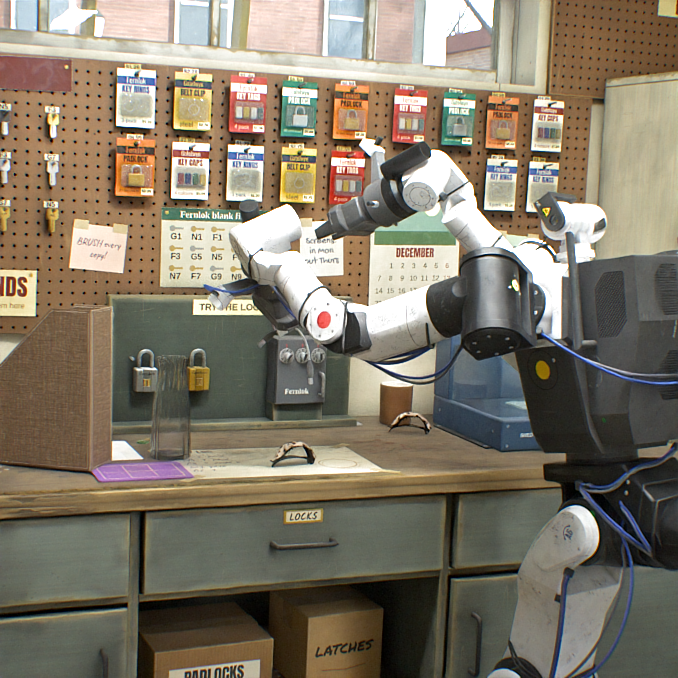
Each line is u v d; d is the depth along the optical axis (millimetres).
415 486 2444
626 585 2676
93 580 2233
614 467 1944
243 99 2798
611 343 1896
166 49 2891
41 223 2698
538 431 2026
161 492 2251
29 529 2178
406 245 3027
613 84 3146
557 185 3166
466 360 2928
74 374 2319
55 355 2325
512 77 3230
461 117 2997
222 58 2943
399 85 2969
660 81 2968
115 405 2755
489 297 1878
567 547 1998
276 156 2878
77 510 2197
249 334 2850
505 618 2571
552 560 2026
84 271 2751
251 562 2343
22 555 2179
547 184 3132
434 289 1950
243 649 2506
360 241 2983
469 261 1926
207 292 2858
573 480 2016
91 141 2716
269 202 2885
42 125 2673
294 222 2208
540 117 3093
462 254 3090
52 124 2658
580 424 1948
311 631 2581
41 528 2185
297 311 2115
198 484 2288
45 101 2669
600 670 2679
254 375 2868
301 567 2383
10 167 2659
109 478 2296
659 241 2974
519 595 2140
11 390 2354
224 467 2438
